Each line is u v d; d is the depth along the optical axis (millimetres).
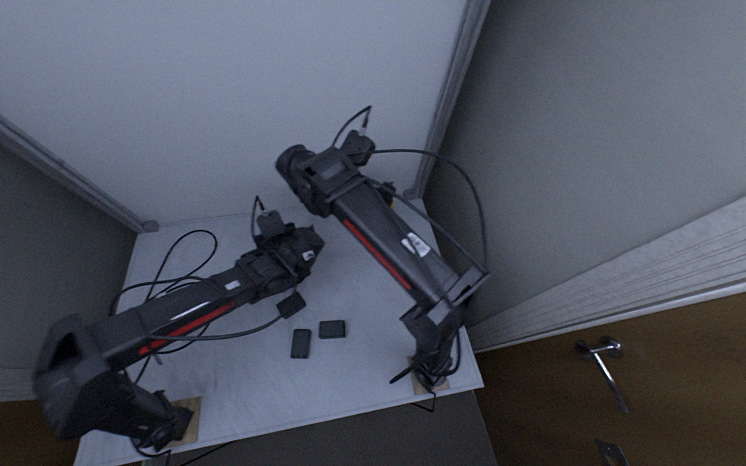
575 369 745
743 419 430
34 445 783
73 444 888
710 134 309
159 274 768
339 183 346
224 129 602
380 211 341
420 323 324
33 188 889
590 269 484
